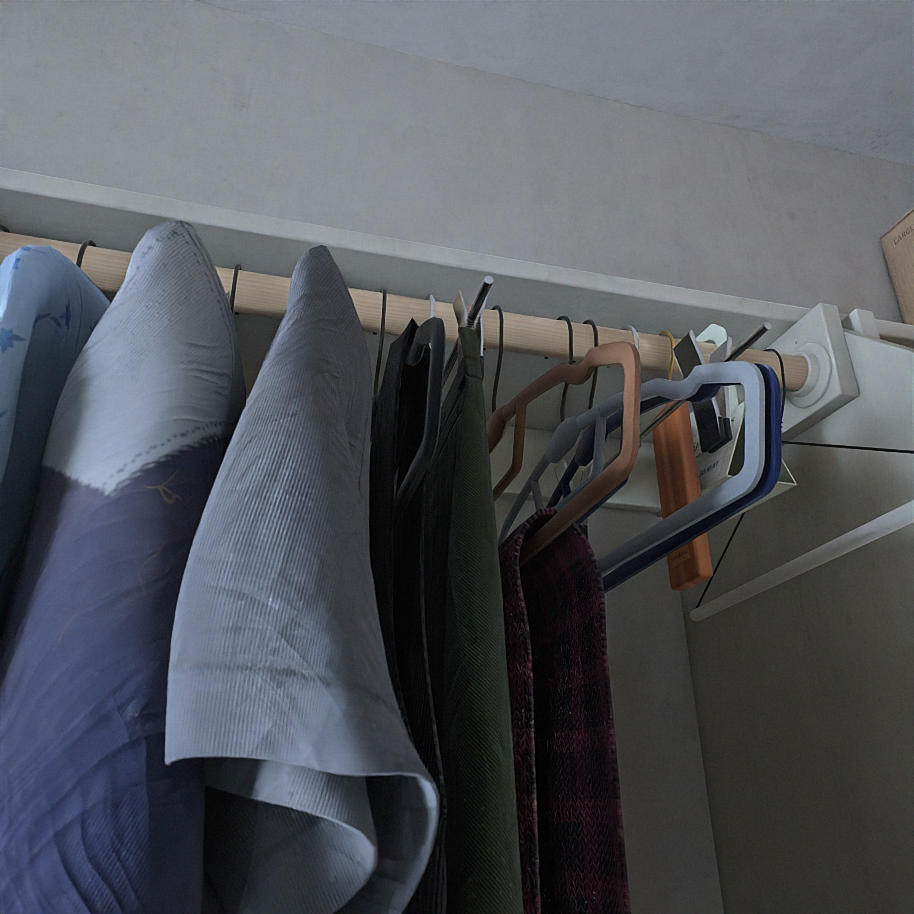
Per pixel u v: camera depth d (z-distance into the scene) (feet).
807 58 3.833
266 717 0.625
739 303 2.280
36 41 3.229
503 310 2.255
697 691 2.730
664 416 1.803
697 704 2.722
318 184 3.301
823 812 2.086
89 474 0.770
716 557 2.698
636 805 2.540
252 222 1.952
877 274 3.998
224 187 3.166
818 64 3.865
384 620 1.186
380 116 3.565
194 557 0.710
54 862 0.577
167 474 0.773
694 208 3.858
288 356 0.883
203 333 0.920
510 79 3.909
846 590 2.080
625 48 3.771
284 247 1.998
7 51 3.169
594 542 2.913
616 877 1.188
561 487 2.120
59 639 0.676
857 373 2.126
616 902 1.188
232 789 0.676
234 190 3.173
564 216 3.602
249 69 3.475
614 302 2.219
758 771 2.363
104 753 0.617
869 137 4.289
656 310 2.256
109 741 0.622
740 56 3.818
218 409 0.882
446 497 1.470
